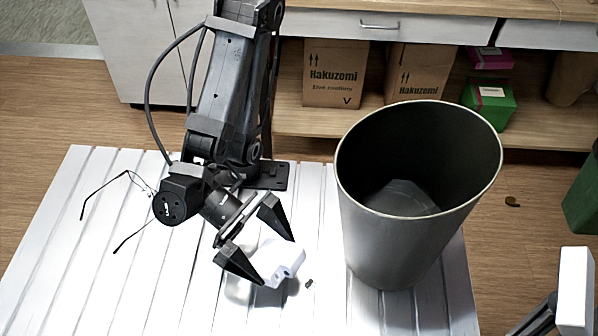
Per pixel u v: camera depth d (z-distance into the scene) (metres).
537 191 2.062
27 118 2.245
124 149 1.043
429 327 0.811
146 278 0.851
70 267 0.873
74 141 2.161
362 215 0.633
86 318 0.801
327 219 0.943
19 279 0.842
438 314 0.826
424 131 0.788
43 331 0.797
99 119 2.255
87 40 2.641
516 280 1.789
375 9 1.429
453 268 0.884
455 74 2.210
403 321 0.816
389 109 0.737
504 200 2.026
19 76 2.433
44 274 0.850
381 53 2.294
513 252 1.866
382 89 2.109
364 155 0.786
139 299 0.826
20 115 2.256
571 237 1.918
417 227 0.627
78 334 0.784
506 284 1.777
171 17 1.838
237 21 0.746
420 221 0.612
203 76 2.056
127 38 1.914
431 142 0.801
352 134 0.709
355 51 1.795
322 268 0.875
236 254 0.731
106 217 0.930
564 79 1.971
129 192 0.984
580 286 0.454
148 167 1.013
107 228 0.914
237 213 0.758
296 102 2.056
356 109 2.036
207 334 0.791
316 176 1.012
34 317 0.800
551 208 2.007
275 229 0.825
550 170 2.141
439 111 0.755
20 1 2.866
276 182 0.986
